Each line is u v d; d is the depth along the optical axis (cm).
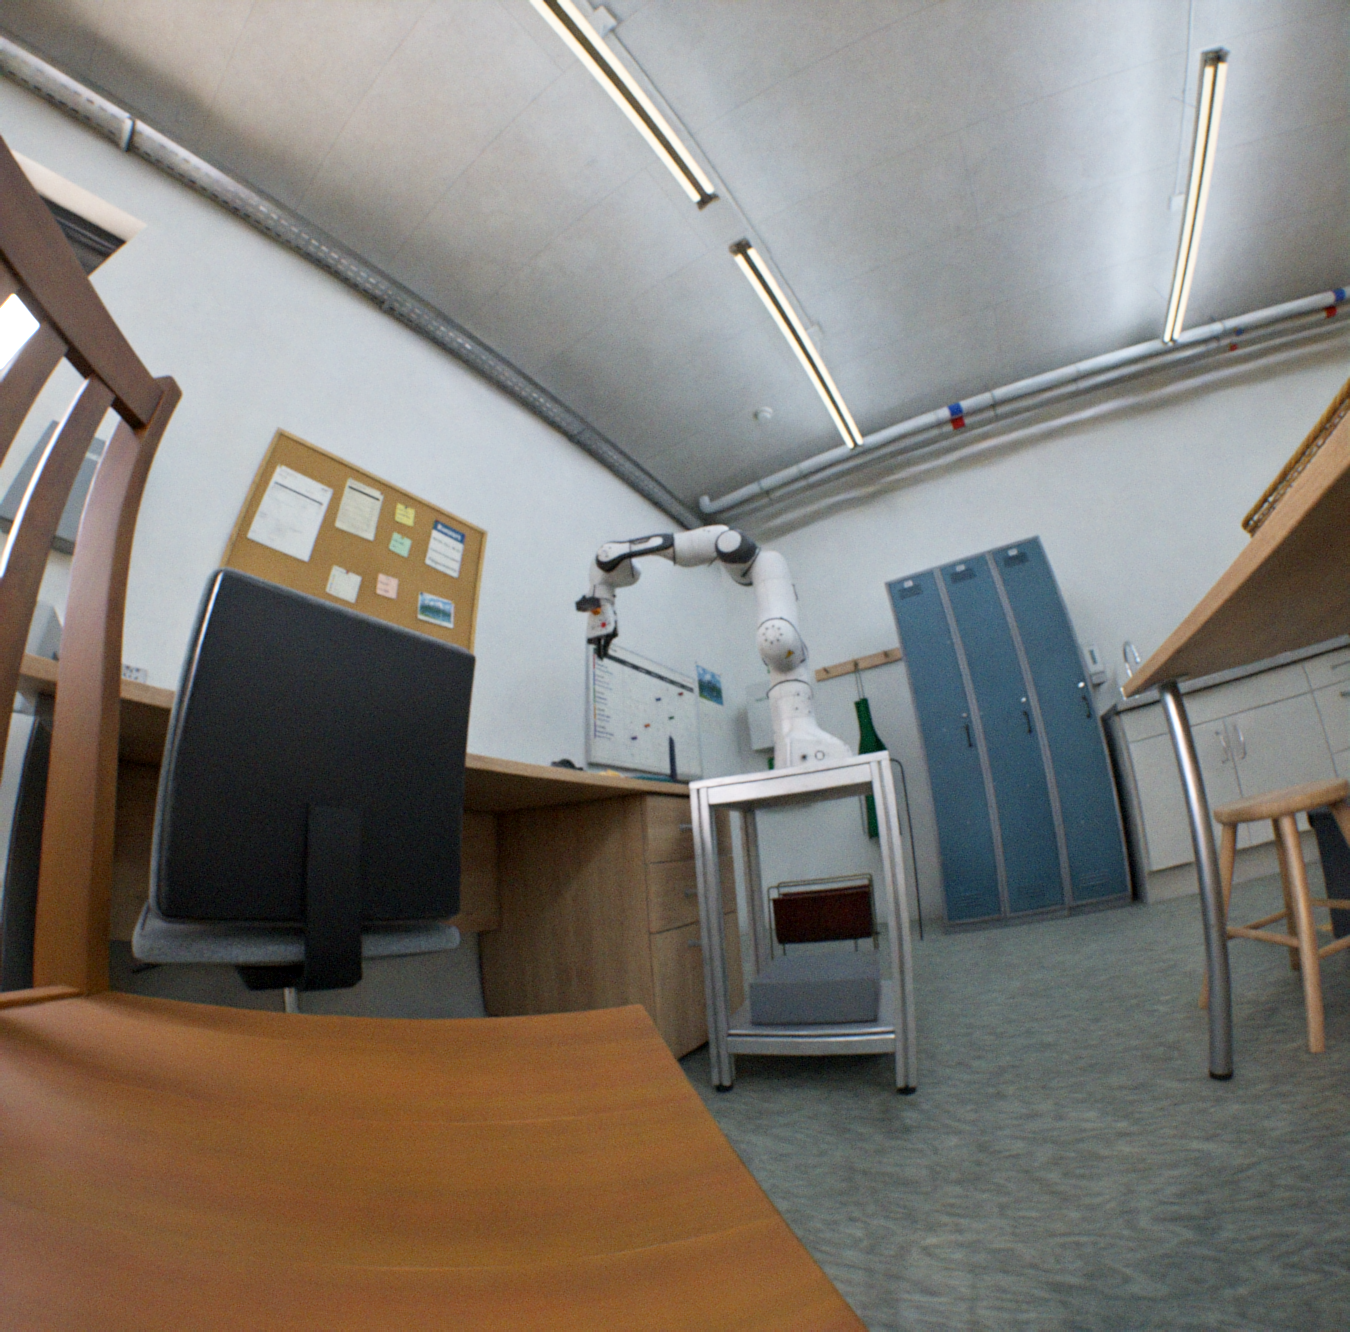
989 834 196.6
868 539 318.2
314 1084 14.6
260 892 41.1
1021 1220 32.9
